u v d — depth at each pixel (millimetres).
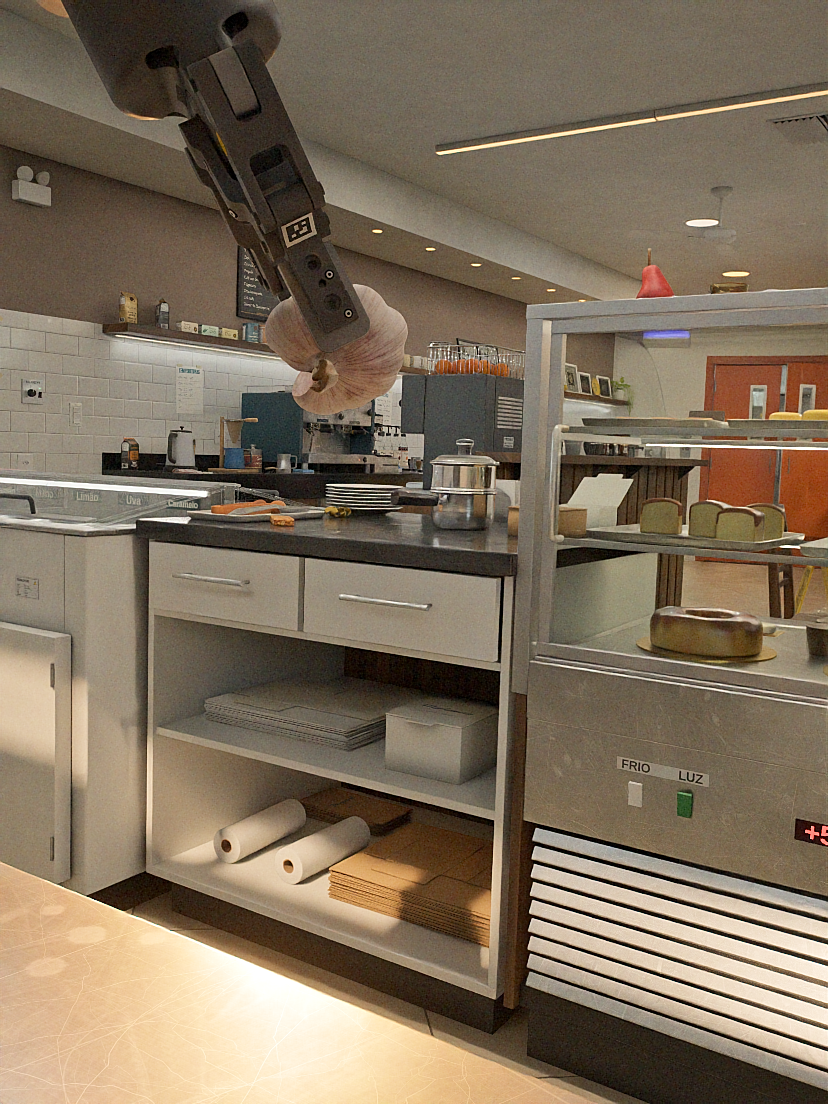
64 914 355
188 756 2372
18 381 4991
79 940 337
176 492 2589
